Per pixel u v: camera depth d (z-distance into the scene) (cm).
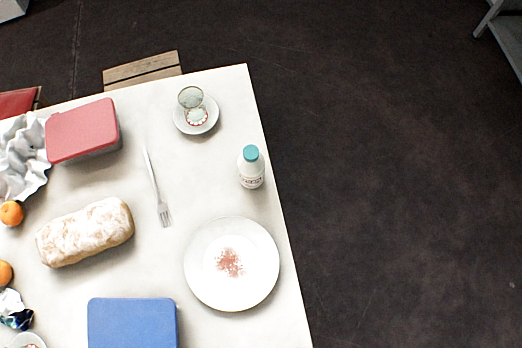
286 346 65.2
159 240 72.4
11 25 190.5
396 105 168.5
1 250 70.6
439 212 149.7
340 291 138.4
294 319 67.1
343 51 179.5
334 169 156.6
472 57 181.2
